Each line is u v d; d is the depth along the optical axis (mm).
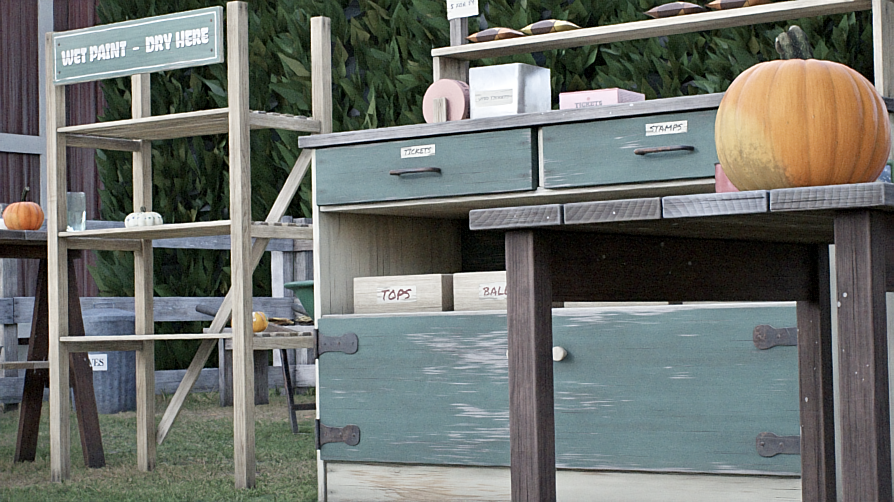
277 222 5103
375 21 12669
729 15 4405
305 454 6079
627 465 4032
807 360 2797
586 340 4101
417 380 4380
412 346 4391
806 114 2126
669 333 3976
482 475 4294
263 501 4621
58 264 5359
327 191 4557
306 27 12605
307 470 5509
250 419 4924
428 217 4942
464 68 5023
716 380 3906
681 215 2030
